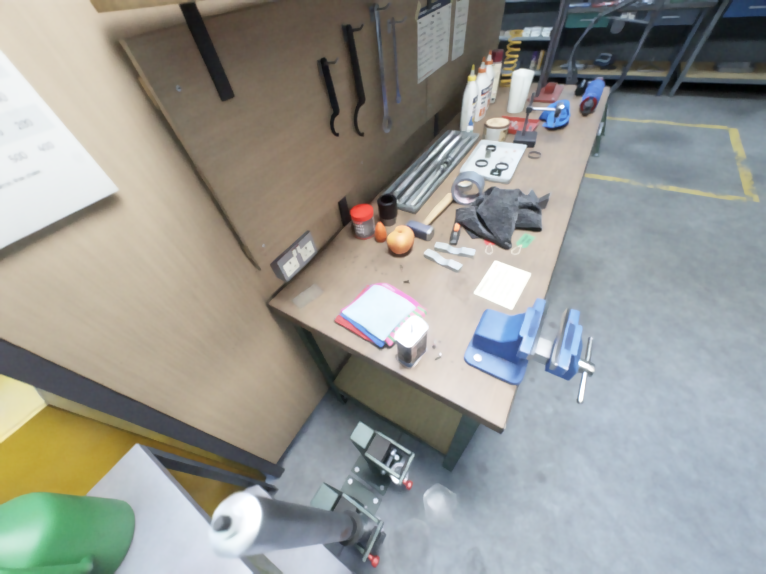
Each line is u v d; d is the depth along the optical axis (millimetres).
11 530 418
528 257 859
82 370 532
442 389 633
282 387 1107
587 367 572
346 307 776
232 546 229
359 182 1009
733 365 1444
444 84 1312
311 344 1036
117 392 602
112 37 421
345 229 1043
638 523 1110
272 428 1146
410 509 1211
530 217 932
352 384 1365
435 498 1226
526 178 1130
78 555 466
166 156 529
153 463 645
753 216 2088
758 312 1611
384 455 875
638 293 1773
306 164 772
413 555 1119
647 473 1205
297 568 969
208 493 1028
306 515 349
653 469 1211
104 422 647
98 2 377
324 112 764
